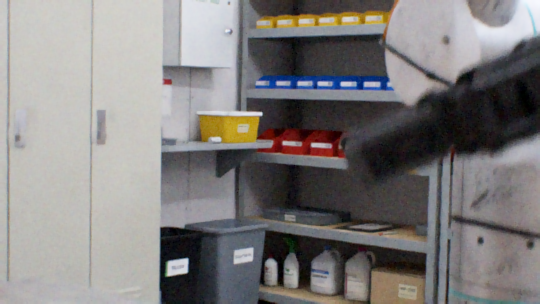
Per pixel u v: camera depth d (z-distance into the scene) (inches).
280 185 208.25
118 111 146.35
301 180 208.12
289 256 194.82
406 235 174.25
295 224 186.22
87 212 142.84
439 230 174.69
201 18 177.35
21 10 131.41
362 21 176.12
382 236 172.78
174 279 167.74
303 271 208.80
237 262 180.58
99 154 143.94
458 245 35.86
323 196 204.28
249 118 183.16
